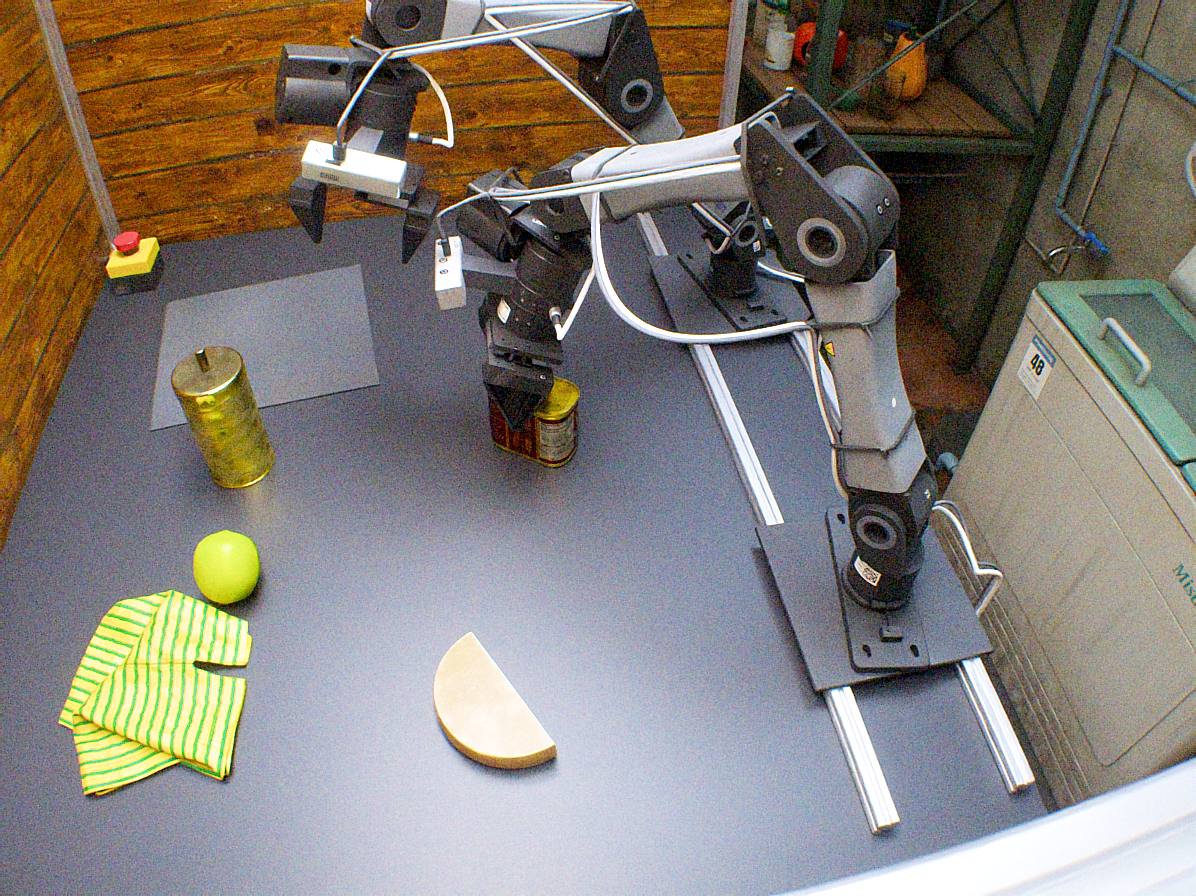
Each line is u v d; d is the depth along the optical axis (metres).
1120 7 1.502
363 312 1.116
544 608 0.799
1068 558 1.351
